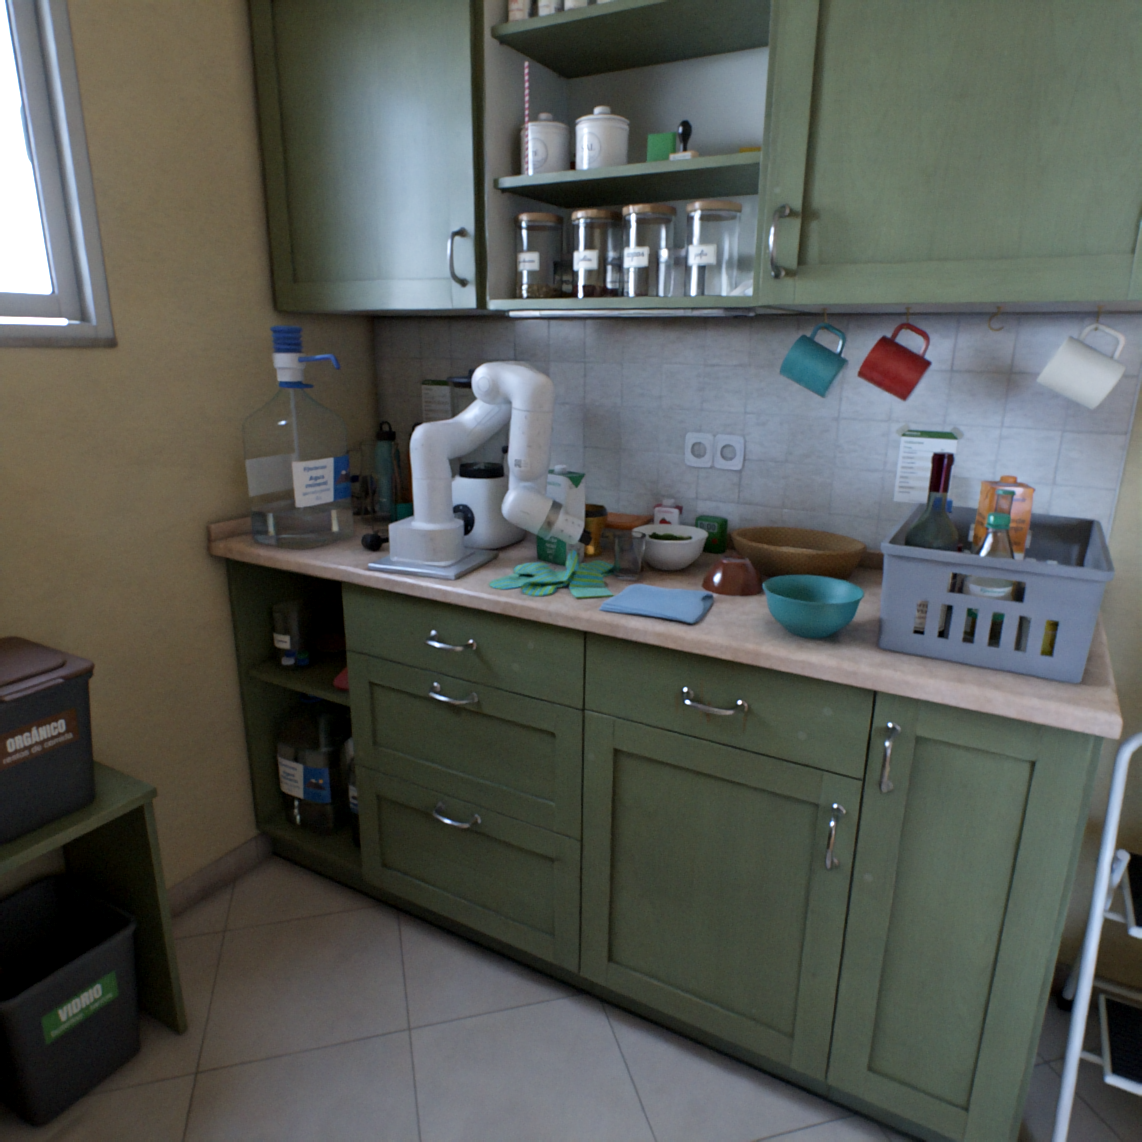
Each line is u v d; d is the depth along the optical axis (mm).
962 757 1182
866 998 1346
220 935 1906
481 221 1630
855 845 1305
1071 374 1255
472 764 1679
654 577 1635
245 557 1835
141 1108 1476
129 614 1749
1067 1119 1356
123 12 1556
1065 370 1257
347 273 1816
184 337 1765
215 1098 1497
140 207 1640
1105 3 1074
